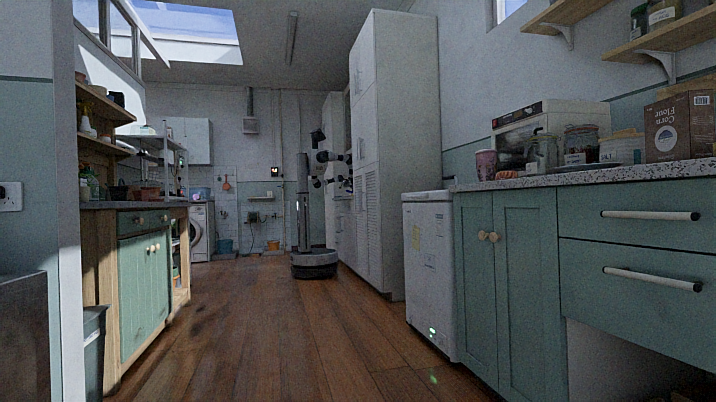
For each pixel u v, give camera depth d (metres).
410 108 2.584
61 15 0.991
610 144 0.922
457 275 1.410
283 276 3.554
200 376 1.518
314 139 3.570
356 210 3.227
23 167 0.929
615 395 0.952
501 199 1.123
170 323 2.162
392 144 2.543
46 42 0.945
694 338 0.616
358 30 3.659
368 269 2.841
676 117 0.664
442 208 1.526
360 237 3.080
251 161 5.333
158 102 5.000
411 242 1.883
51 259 0.943
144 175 3.180
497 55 1.971
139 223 1.662
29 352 0.829
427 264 1.693
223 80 4.984
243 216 5.292
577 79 1.465
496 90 1.989
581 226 0.835
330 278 3.388
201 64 4.399
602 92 1.357
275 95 5.439
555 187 0.908
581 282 0.840
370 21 2.560
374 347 1.758
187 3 3.072
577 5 1.322
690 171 0.602
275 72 4.747
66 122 0.997
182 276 2.590
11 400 0.769
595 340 0.935
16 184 0.917
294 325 2.115
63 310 0.954
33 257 0.932
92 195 1.964
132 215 1.582
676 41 1.025
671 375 1.008
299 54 4.200
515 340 1.088
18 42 0.929
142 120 3.261
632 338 0.724
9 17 0.924
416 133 2.595
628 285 0.728
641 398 0.977
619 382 0.956
